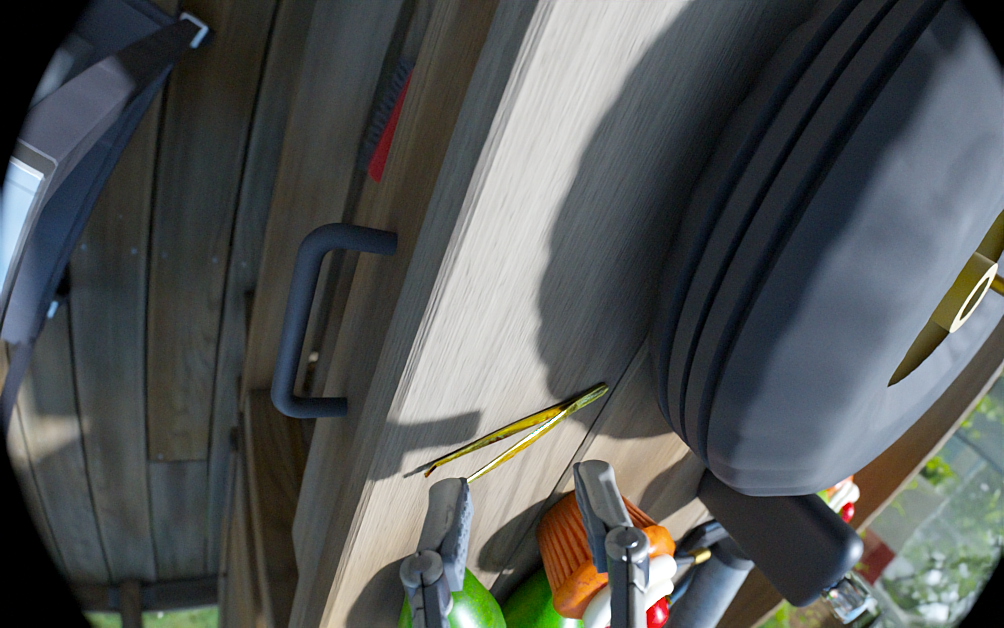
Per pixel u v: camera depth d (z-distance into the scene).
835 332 0.118
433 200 0.148
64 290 0.745
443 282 0.141
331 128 0.584
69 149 0.153
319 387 0.802
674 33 0.129
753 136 0.126
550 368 0.188
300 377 0.772
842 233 0.108
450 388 0.167
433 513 0.144
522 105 0.120
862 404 0.138
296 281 0.195
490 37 0.128
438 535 0.133
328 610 0.218
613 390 0.227
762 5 0.136
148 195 0.774
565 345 0.184
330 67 0.544
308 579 0.299
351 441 0.237
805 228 0.111
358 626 0.238
